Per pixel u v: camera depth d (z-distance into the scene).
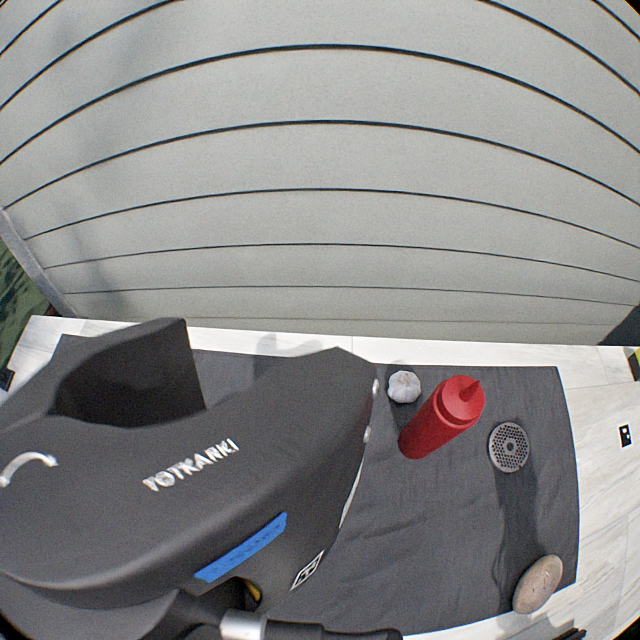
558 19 0.113
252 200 0.453
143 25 0.185
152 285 0.624
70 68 0.200
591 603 0.135
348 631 0.224
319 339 0.497
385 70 0.268
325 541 0.075
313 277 0.593
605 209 0.349
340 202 0.452
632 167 0.247
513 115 0.277
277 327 0.749
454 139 0.337
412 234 0.489
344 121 0.339
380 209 0.456
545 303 0.609
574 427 0.359
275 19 0.211
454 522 0.309
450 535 0.298
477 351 0.469
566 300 0.591
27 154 0.298
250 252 0.548
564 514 0.273
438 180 0.396
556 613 0.159
